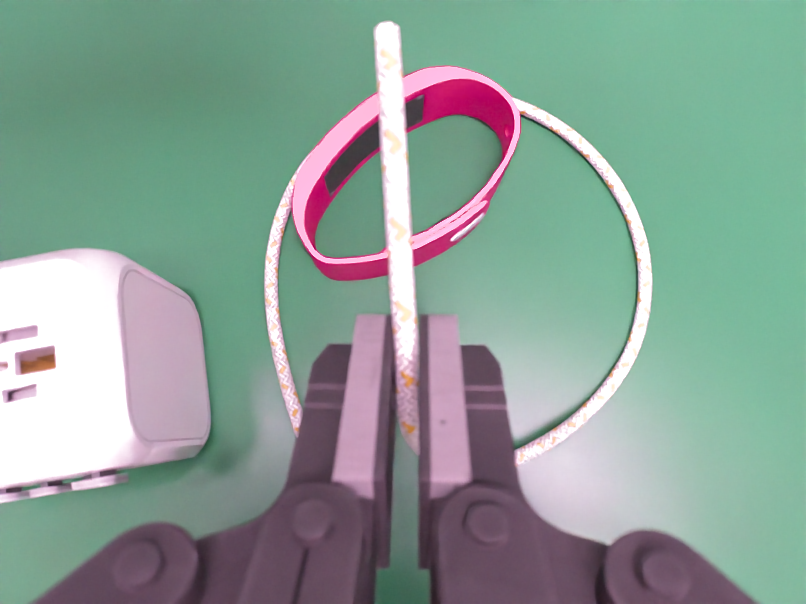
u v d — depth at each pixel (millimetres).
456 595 58
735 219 180
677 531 159
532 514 66
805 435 165
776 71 191
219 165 186
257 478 164
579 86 191
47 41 198
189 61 195
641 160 185
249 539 69
